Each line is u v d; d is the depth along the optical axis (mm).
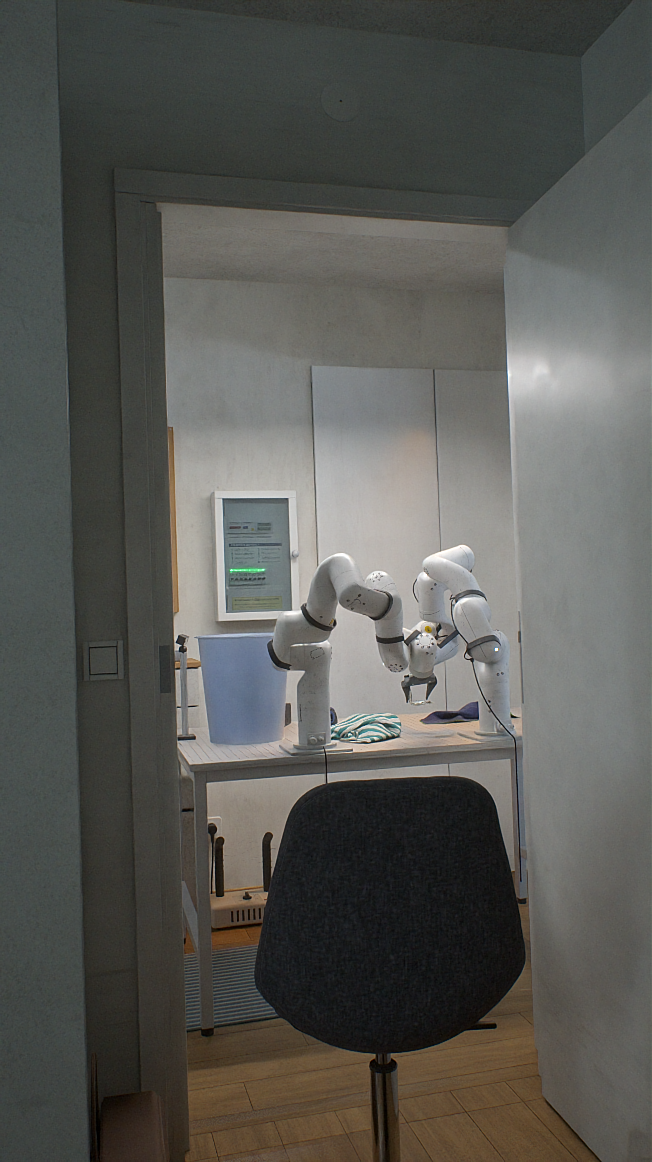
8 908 1403
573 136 2336
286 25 2161
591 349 1903
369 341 4001
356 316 3990
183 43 2101
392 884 1471
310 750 2725
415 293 4060
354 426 3950
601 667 1899
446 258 3698
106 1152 1690
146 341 2058
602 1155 1952
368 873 1466
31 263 1442
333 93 2181
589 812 1964
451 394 4064
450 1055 2453
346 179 2185
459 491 4058
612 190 1808
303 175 2159
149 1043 1999
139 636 2022
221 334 3844
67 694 1434
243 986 2937
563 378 2022
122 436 2028
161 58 2087
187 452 3793
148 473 2049
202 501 3801
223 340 3845
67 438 1447
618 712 1840
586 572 1948
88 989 1982
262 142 2138
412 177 2226
